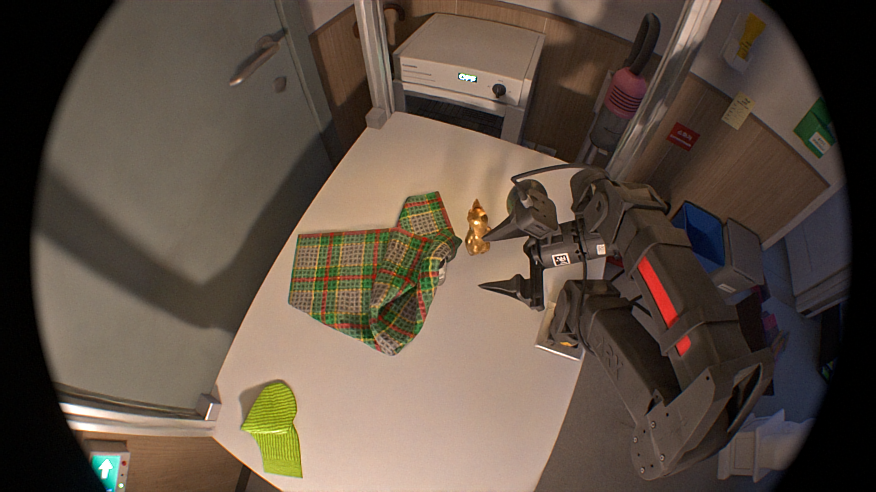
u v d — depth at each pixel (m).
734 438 0.873
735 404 0.156
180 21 0.311
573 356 0.491
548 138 1.247
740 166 0.845
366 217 0.626
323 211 0.634
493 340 0.523
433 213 0.625
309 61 0.710
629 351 0.268
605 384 1.179
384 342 0.482
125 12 0.194
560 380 0.489
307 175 0.944
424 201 0.637
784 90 0.479
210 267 0.643
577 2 0.696
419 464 0.432
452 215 0.627
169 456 0.526
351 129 1.148
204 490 0.668
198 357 0.642
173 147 0.437
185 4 0.297
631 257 0.268
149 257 0.447
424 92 0.835
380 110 0.715
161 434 0.291
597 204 0.334
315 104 0.821
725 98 0.676
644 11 0.611
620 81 0.664
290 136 0.794
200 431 0.390
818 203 0.641
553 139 1.241
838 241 0.848
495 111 0.812
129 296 0.403
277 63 0.620
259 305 0.545
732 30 0.468
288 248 0.598
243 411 0.455
